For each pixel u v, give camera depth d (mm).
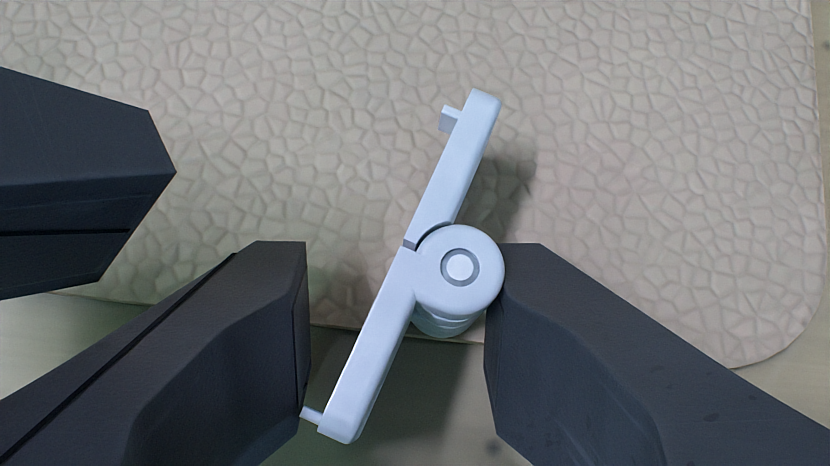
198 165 136
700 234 139
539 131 143
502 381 107
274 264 110
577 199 139
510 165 140
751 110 147
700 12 153
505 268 110
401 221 136
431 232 108
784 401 136
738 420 74
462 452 129
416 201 137
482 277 103
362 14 148
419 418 131
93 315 132
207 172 136
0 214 65
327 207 136
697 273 137
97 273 88
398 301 101
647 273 136
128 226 81
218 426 92
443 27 148
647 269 136
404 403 131
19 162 64
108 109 74
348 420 96
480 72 146
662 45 150
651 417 74
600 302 99
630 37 150
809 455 68
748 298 136
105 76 140
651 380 81
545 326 96
